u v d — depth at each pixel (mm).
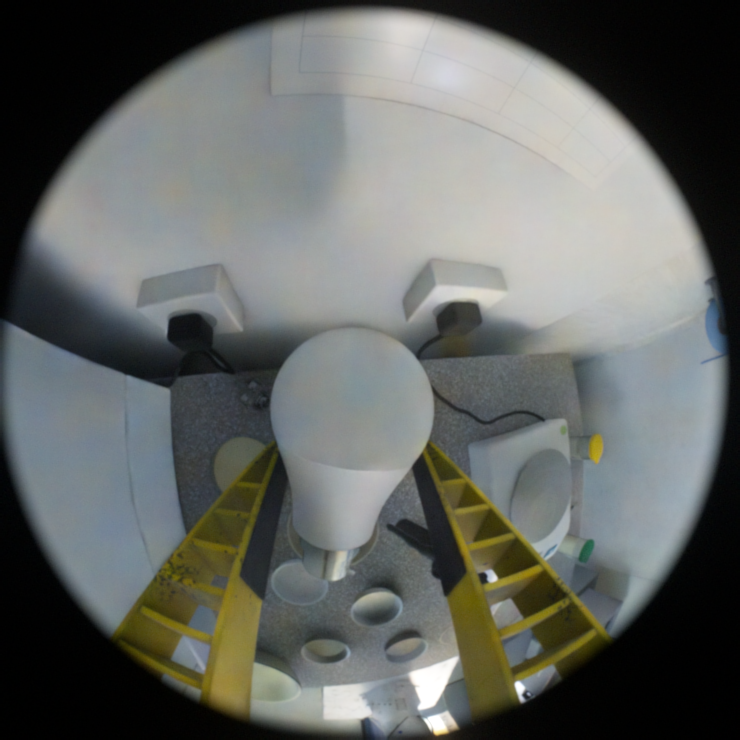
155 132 52
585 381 892
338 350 73
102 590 67
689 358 340
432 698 311
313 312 295
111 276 136
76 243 83
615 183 81
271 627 242
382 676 236
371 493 75
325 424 66
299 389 70
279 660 204
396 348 80
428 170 113
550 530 271
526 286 259
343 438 66
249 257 176
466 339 469
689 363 341
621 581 426
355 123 81
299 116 73
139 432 200
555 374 420
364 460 68
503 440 308
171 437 286
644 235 117
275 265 194
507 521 57
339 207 141
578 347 650
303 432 68
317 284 234
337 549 78
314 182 118
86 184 51
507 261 209
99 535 97
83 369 122
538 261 204
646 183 62
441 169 112
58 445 82
